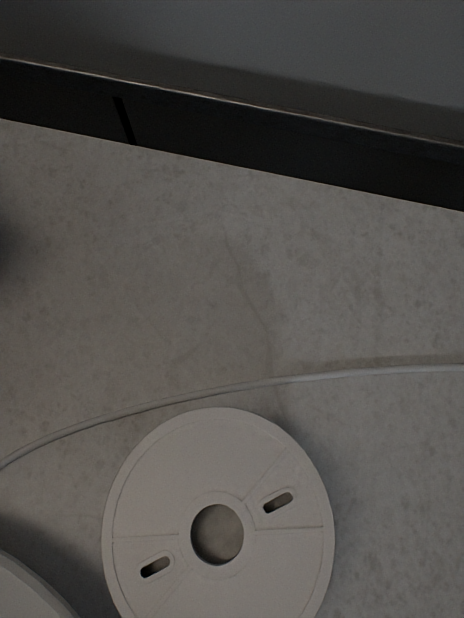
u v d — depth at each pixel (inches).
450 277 13.53
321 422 12.88
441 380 13.02
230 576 9.92
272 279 13.62
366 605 12.06
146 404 12.89
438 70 16.00
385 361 13.14
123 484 10.31
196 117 27.51
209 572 9.93
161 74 19.06
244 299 13.53
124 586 9.95
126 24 17.10
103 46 18.34
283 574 9.90
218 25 16.27
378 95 17.59
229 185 14.15
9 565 10.43
